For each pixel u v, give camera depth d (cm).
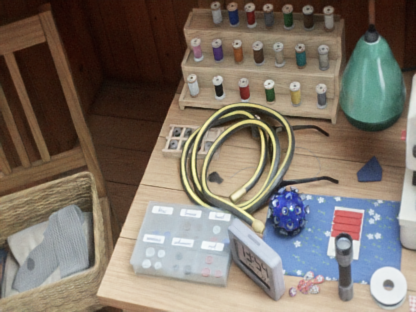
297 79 165.4
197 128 166.7
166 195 160.3
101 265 176.4
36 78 259.3
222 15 175.1
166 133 172.3
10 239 188.5
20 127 252.2
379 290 133.6
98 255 172.4
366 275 138.1
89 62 295.9
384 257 139.7
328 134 161.2
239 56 170.0
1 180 196.9
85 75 293.5
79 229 185.0
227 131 162.4
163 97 296.3
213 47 170.8
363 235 143.6
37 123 189.9
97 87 304.3
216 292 142.4
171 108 177.2
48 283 181.5
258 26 170.4
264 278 138.7
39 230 187.2
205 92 175.3
